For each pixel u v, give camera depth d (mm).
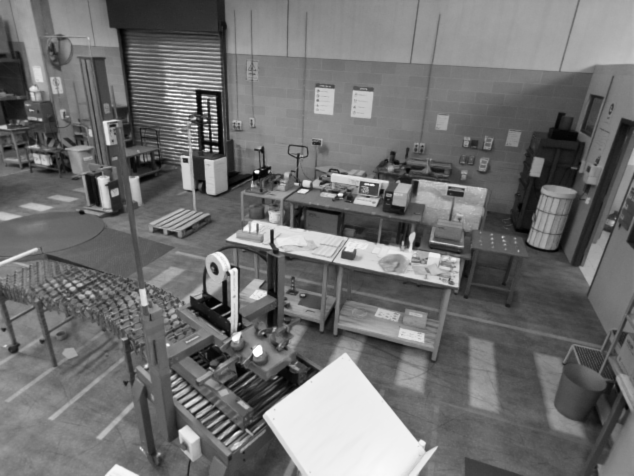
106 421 3033
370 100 7957
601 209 5530
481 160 7652
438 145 7852
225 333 2326
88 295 3274
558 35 6593
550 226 6175
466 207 5548
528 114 7152
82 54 9804
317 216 5429
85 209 6974
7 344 3752
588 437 3124
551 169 6516
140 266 1806
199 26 8250
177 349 2170
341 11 7536
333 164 8715
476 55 7080
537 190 6746
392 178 8399
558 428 3189
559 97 6905
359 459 1895
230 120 9142
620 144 5177
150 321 1932
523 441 3060
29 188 7837
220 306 2467
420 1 7057
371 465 1900
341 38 7712
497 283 5306
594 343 4224
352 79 7926
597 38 6442
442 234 4894
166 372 2107
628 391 2320
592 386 3313
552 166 6495
